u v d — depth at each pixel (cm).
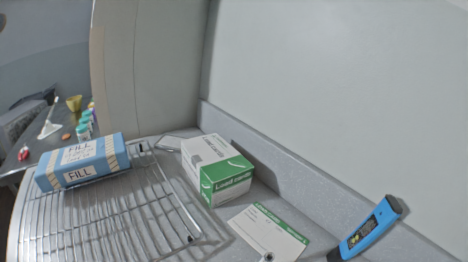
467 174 7.3
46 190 13.9
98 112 31.8
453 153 9.4
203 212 26.0
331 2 17.4
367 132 19.3
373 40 15.3
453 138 9.3
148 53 35.1
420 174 13.6
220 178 25.0
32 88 75.0
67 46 94.6
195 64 46.3
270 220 26.3
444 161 10.6
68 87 116.6
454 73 7.7
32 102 55.4
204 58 45.8
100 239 15.4
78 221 15.7
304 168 26.5
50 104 103.2
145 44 33.3
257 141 33.8
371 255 17.9
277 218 26.8
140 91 38.5
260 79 32.0
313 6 19.7
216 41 39.8
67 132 40.3
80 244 12.8
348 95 20.3
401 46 12.6
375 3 12.8
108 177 24.4
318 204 25.5
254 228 24.5
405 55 12.6
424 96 12.0
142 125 43.2
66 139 36.9
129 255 15.4
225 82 40.6
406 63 12.8
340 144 22.8
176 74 43.7
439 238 9.6
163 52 37.8
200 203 27.6
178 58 41.7
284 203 30.6
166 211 24.3
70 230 13.5
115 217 19.8
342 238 22.4
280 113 30.3
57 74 98.5
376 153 18.6
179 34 38.1
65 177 17.1
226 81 40.2
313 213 26.6
